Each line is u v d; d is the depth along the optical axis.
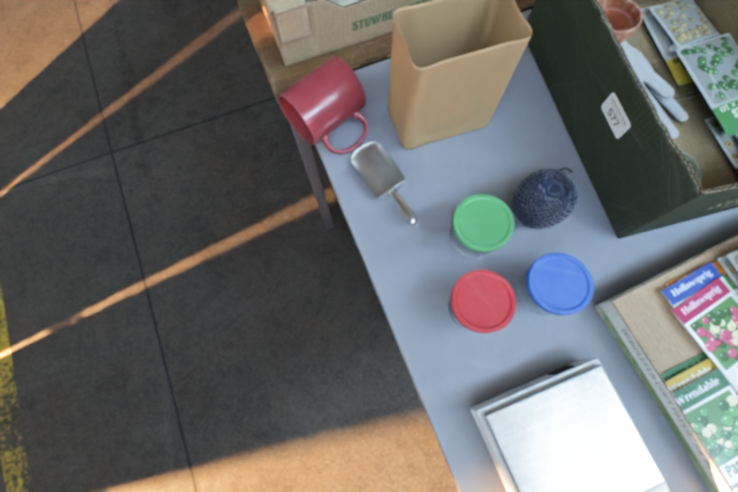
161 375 1.179
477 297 0.476
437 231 0.559
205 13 1.548
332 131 0.604
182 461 1.115
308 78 0.538
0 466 1.113
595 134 0.540
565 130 0.602
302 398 1.158
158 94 1.447
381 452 1.118
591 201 0.570
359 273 1.260
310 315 1.224
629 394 0.499
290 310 1.229
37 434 1.136
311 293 1.243
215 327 1.216
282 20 0.549
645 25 0.648
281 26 0.557
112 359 1.192
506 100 0.617
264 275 1.260
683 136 0.591
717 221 0.560
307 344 1.200
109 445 1.128
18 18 1.550
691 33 0.609
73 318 1.226
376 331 1.210
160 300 1.240
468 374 0.506
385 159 0.575
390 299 0.532
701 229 0.557
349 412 1.147
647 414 0.492
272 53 0.644
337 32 0.609
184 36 1.518
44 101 1.442
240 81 1.461
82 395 1.165
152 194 1.339
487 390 0.500
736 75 0.572
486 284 0.480
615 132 0.500
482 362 0.510
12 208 1.328
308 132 0.600
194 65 1.481
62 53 1.500
